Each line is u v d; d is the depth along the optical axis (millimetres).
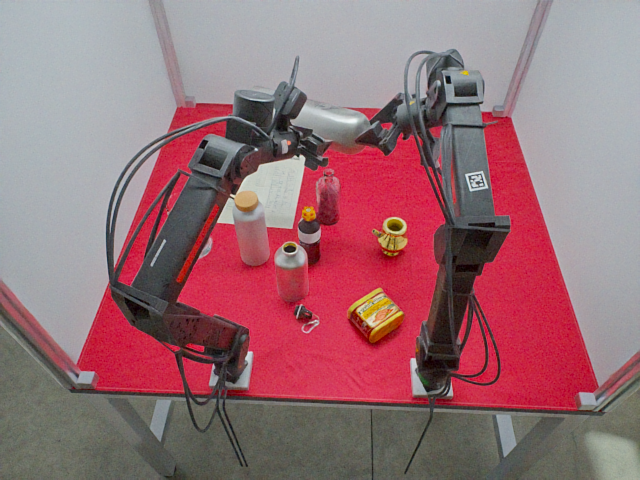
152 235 704
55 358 931
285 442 1674
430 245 1282
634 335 924
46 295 946
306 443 1673
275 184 1423
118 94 1219
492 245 738
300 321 1136
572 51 1215
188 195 691
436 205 1374
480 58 1507
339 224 1327
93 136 1103
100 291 1162
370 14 1417
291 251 1138
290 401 1034
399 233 1190
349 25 1445
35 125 893
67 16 984
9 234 833
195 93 1646
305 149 847
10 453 1648
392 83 1586
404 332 1119
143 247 1272
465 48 1484
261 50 1517
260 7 1415
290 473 1612
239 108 736
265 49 1514
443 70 831
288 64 1549
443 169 724
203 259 1248
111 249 649
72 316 1042
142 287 654
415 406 1026
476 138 745
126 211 1289
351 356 1081
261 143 765
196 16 1443
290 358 1077
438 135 1571
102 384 1037
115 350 1086
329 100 1645
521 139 1533
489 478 1557
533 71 1458
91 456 1643
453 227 693
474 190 722
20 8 841
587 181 1118
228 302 1167
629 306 943
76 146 1034
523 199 1391
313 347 1094
